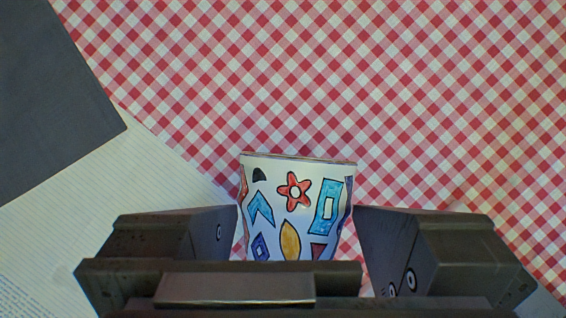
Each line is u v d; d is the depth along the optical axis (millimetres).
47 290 376
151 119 360
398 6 349
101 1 350
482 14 349
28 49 353
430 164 362
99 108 358
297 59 354
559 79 354
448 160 362
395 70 354
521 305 357
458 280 86
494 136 359
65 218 369
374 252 141
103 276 76
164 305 70
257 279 74
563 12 349
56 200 367
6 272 374
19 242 371
